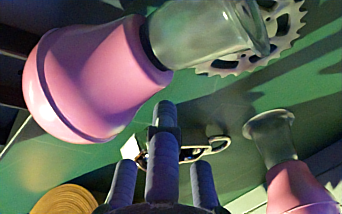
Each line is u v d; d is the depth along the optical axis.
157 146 0.189
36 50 0.161
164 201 0.162
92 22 0.199
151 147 0.191
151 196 0.165
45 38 0.165
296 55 0.260
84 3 0.189
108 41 0.154
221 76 0.255
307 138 0.366
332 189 0.372
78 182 0.345
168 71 0.165
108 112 0.161
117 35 0.153
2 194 0.335
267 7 0.219
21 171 0.310
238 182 0.420
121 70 0.152
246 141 0.346
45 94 0.156
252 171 0.403
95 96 0.156
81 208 0.316
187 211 0.150
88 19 0.197
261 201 0.430
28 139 0.276
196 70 0.247
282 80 0.280
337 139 0.381
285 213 0.271
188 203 0.440
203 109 0.290
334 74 0.288
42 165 0.309
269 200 0.290
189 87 0.265
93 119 0.160
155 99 0.268
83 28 0.164
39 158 0.300
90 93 0.155
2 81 0.218
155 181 0.168
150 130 0.202
